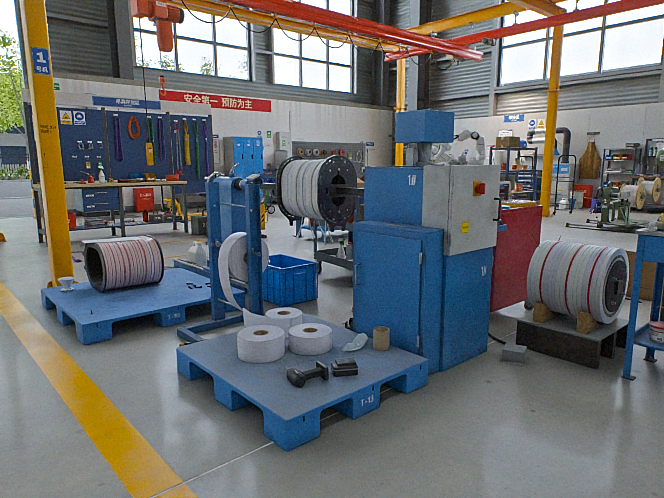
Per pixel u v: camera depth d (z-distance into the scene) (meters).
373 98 16.856
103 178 7.473
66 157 7.205
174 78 12.427
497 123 13.805
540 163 13.027
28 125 6.847
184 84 12.614
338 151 7.955
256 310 3.094
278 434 1.995
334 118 15.190
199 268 4.911
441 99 15.130
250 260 2.977
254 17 9.597
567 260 2.856
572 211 10.586
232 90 12.768
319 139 14.907
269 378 2.313
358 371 2.386
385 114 16.662
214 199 3.309
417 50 11.513
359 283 2.872
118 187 7.314
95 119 7.394
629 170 11.313
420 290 2.554
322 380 2.289
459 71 14.739
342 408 2.253
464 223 2.615
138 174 7.888
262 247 3.116
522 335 3.039
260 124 13.464
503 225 2.967
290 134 14.153
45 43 3.917
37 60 3.896
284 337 2.600
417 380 2.490
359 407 2.220
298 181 3.564
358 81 16.544
